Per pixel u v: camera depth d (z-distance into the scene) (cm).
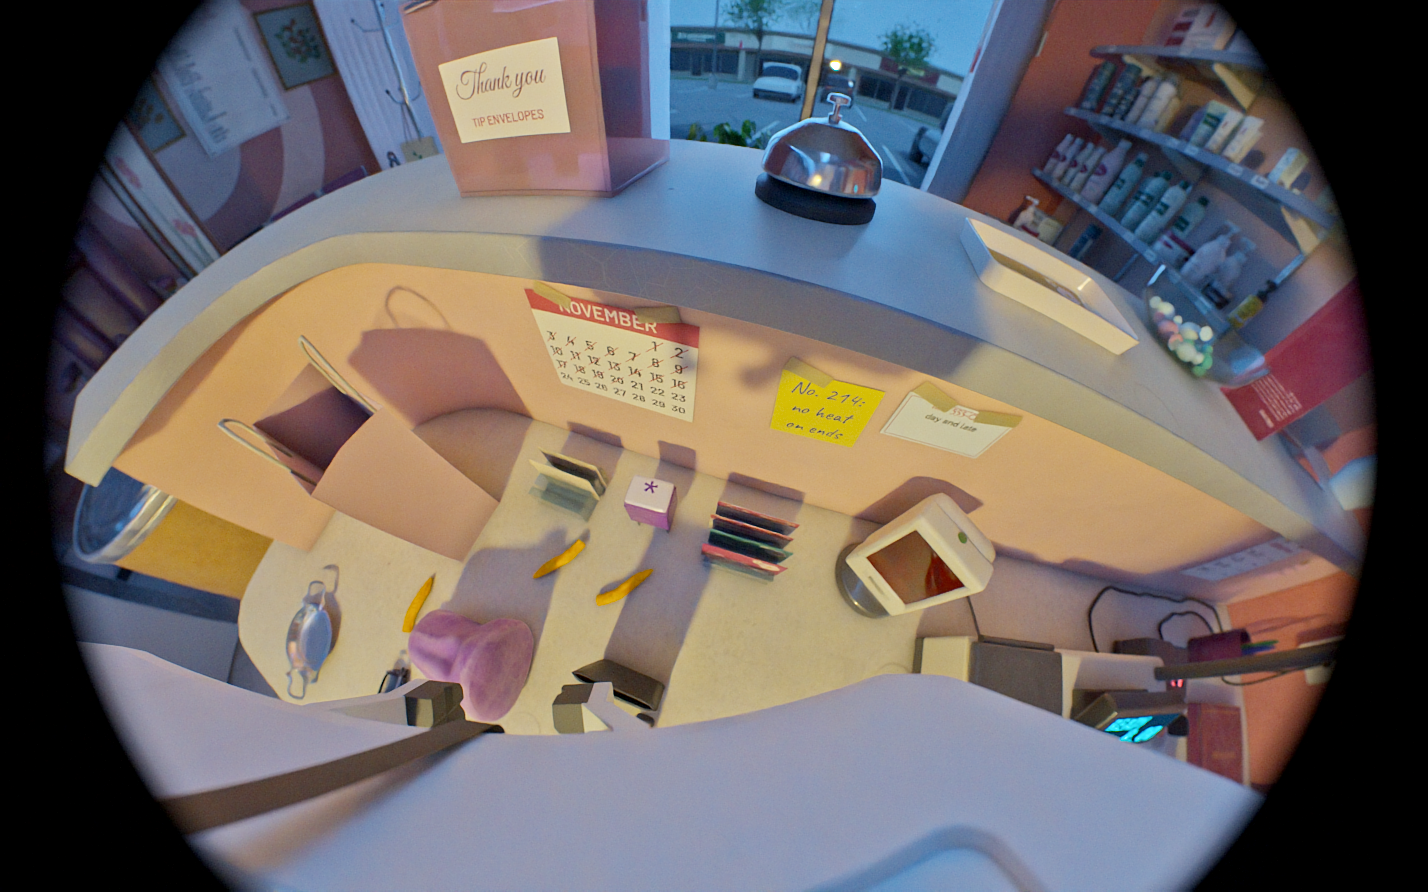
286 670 20.9
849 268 14.2
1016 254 18.2
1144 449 12.0
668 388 28.5
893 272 14.5
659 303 21.2
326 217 20.4
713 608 32.2
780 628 31.3
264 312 19.1
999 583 33.8
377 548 31.5
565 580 32.6
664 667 28.7
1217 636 20.8
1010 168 103.7
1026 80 73.4
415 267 24.1
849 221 17.2
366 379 32.2
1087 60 55.2
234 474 19.5
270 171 103.9
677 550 35.4
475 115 13.8
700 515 37.8
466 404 43.2
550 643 28.9
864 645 30.4
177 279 73.8
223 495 18.4
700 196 18.2
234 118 66.9
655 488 30.5
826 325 14.4
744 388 25.8
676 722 25.9
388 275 24.7
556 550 34.3
